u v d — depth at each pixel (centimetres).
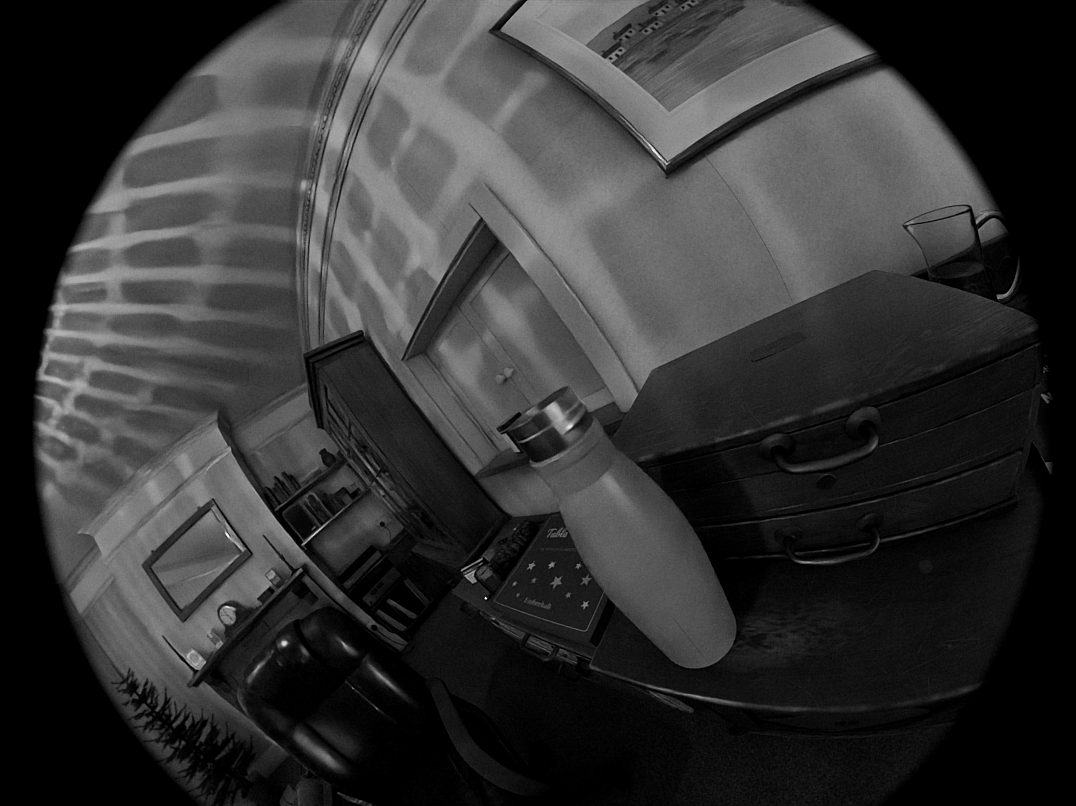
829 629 10.2
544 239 47.4
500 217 46.9
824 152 13.8
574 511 12.1
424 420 118.4
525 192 42.5
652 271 41.6
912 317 7.6
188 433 103.5
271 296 103.1
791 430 12.8
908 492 8.3
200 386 94.7
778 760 24.0
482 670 121.2
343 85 30.8
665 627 12.7
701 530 21.5
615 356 54.1
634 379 56.2
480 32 17.9
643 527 11.4
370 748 34.9
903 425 7.6
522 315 72.5
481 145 38.6
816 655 9.5
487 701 99.1
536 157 36.8
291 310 126.7
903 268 15.2
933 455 6.4
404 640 180.0
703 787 29.2
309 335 153.9
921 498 7.5
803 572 15.2
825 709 6.1
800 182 19.4
